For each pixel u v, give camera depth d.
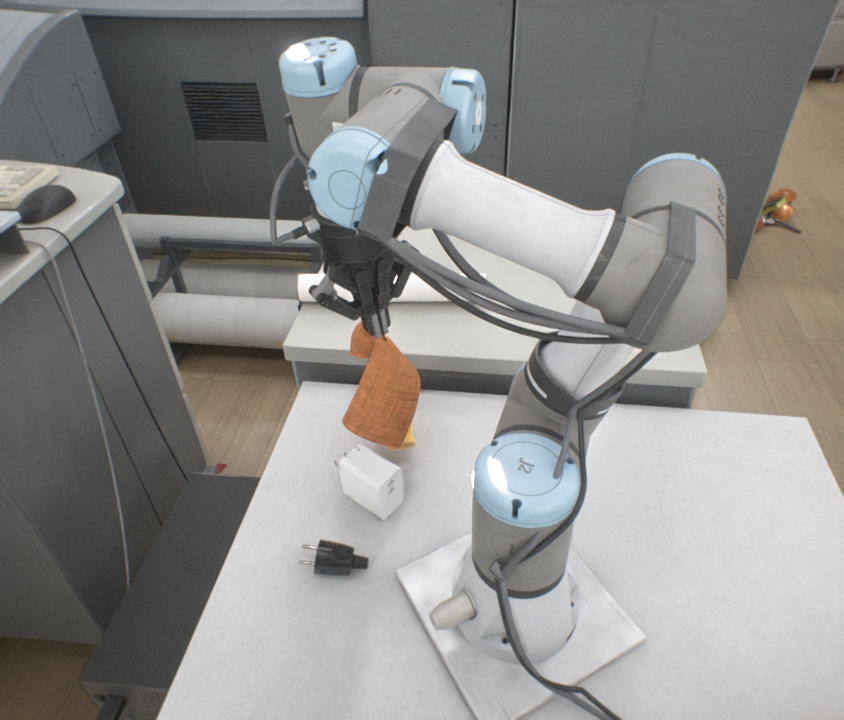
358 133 0.409
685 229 0.416
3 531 1.145
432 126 0.442
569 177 2.334
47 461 1.144
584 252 0.413
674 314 0.404
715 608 0.676
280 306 2.150
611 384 0.540
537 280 1.076
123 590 1.405
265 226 2.199
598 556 0.727
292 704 0.619
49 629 1.364
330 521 0.777
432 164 0.418
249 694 0.628
